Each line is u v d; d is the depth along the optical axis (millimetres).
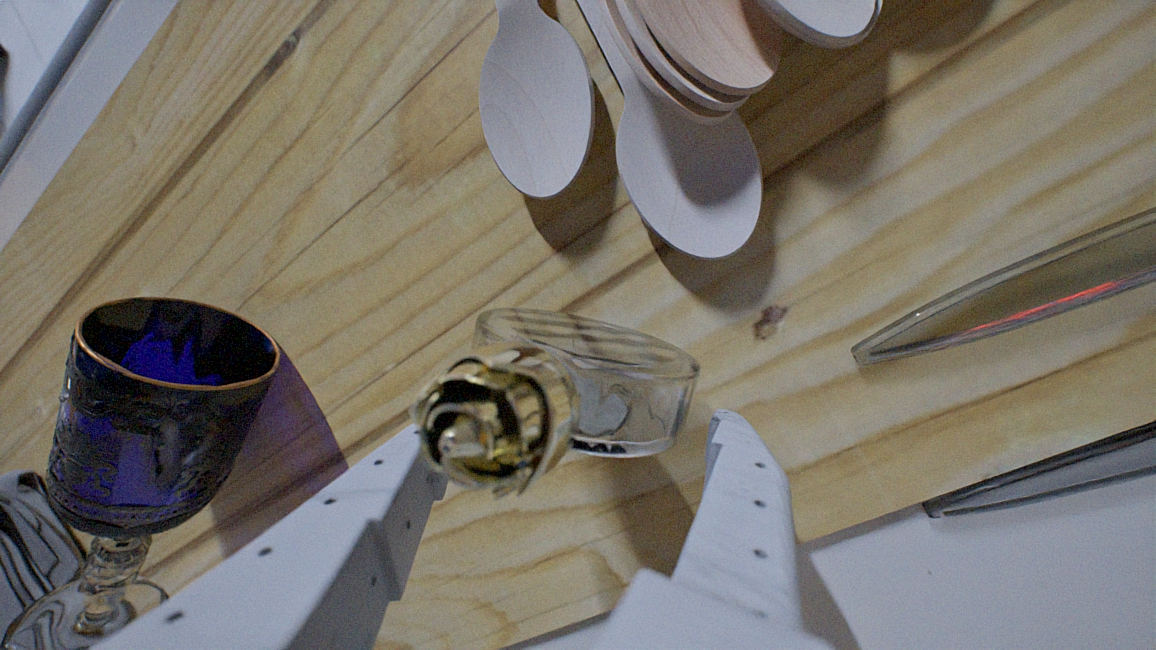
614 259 126
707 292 119
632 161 115
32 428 228
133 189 183
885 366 109
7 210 217
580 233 128
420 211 143
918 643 117
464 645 160
